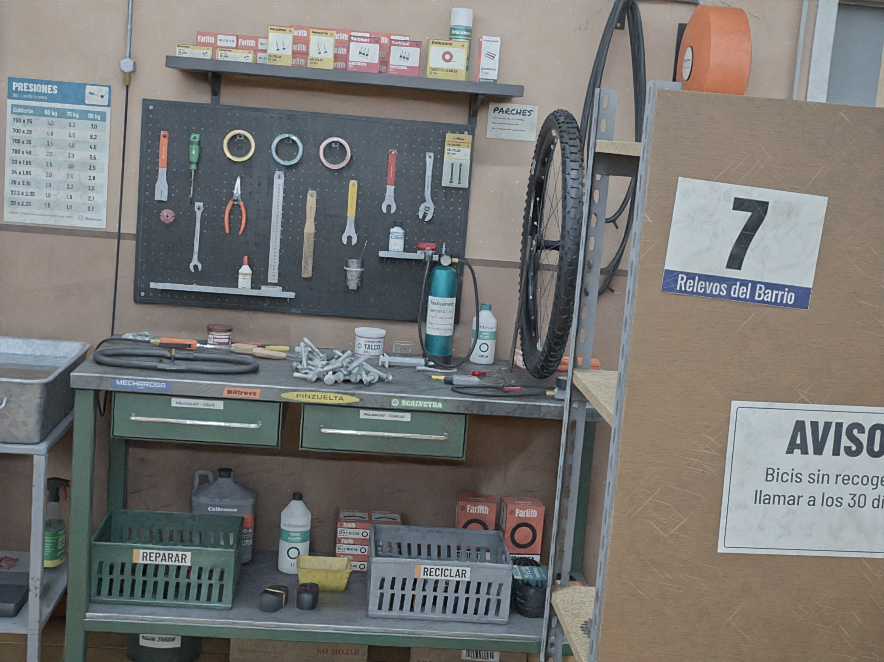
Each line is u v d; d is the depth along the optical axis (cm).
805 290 169.7
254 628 339.7
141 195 380.1
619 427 171.5
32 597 333.4
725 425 172.0
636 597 175.0
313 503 400.0
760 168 167.0
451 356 379.1
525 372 372.1
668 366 170.3
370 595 348.4
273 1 375.7
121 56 375.3
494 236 390.8
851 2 399.8
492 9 380.3
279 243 384.7
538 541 389.9
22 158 377.5
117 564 342.3
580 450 212.9
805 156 167.1
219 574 344.6
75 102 376.0
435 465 400.7
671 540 174.1
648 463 172.1
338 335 392.3
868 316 171.0
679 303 169.0
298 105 380.8
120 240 383.5
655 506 173.1
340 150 381.9
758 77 388.7
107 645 380.5
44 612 346.3
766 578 175.8
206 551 343.1
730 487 173.2
